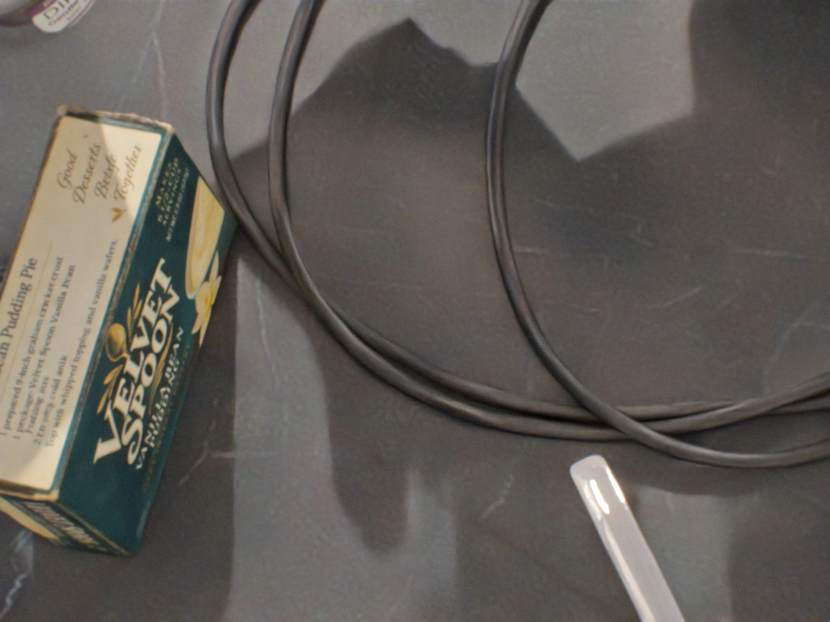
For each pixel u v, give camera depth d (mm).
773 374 706
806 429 701
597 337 715
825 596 688
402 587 703
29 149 753
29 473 632
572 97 736
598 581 696
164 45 757
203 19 757
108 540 687
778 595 689
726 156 726
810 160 722
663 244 721
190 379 727
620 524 694
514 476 707
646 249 721
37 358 640
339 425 718
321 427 718
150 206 650
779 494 697
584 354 715
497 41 744
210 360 728
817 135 724
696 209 722
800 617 687
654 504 700
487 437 711
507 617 697
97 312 641
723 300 714
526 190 730
